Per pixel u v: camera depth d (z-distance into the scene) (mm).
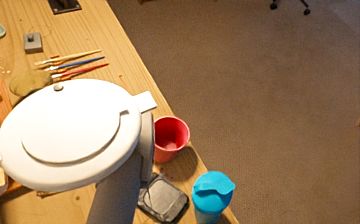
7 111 841
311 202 1854
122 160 454
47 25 1089
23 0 1130
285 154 2011
